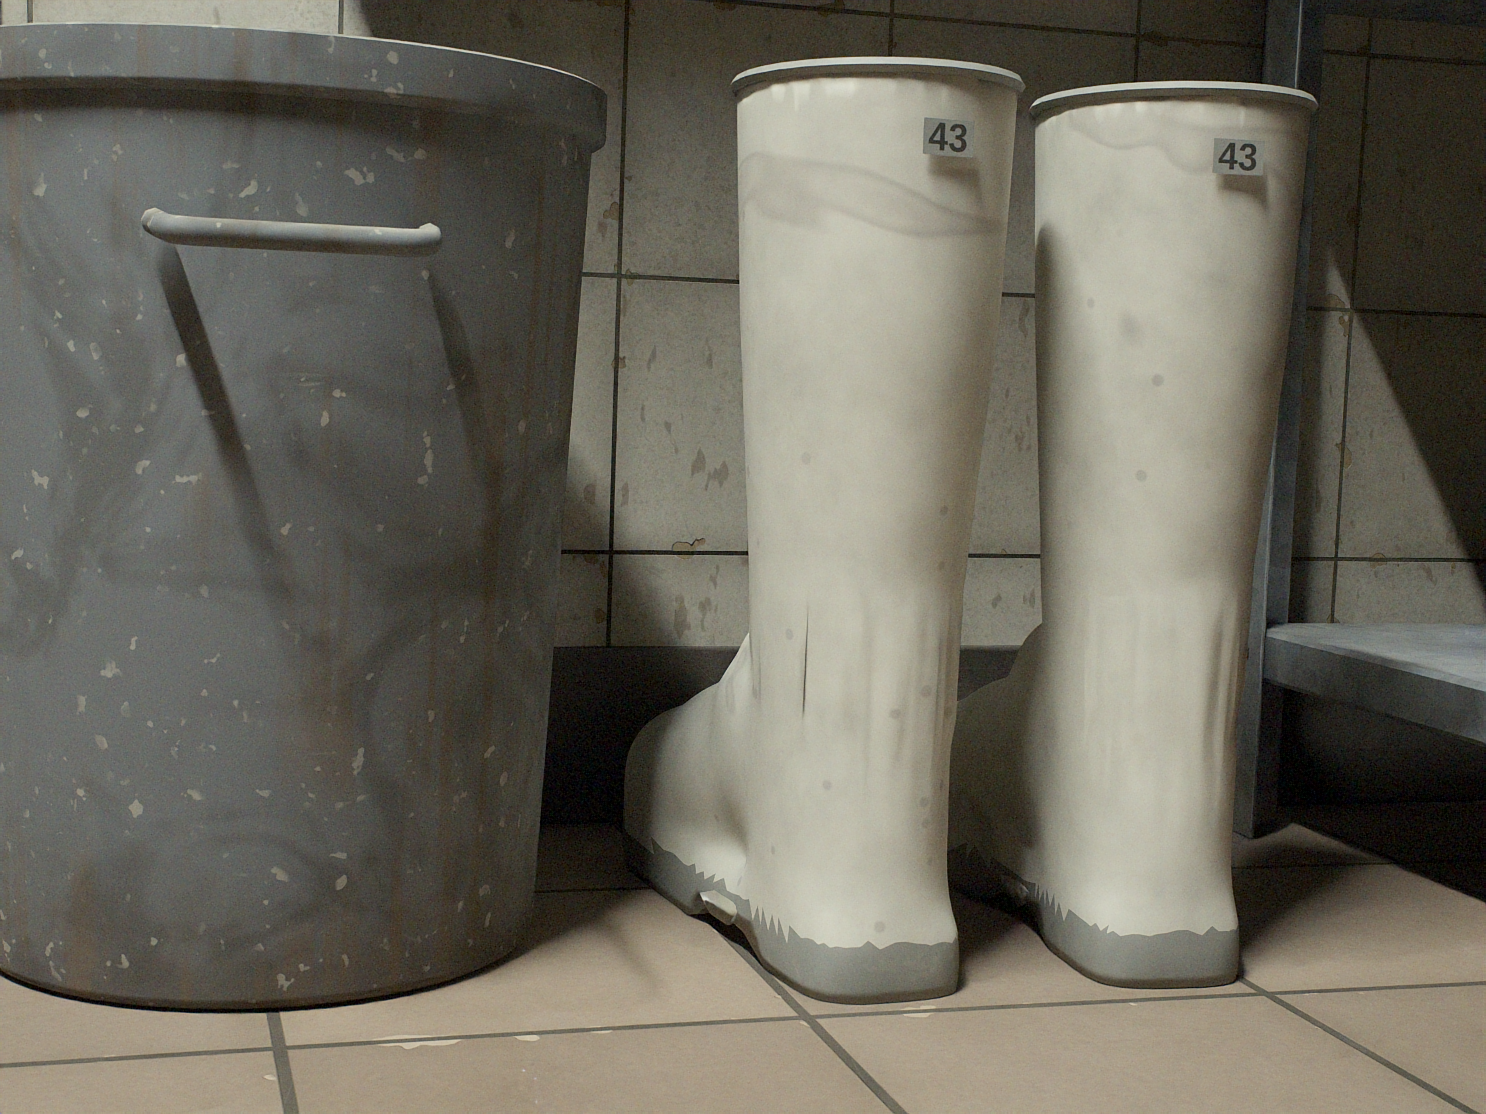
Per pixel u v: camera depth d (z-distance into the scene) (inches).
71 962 31.54
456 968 33.05
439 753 32.14
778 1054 30.29
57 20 40.60
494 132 31.32
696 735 37.64
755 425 33.62
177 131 29.43
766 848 34.18
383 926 31.92
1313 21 45.95
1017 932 37.46
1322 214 48.65
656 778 39.16
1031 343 46.93
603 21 43.55
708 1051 30.31
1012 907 39.23
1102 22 46.66
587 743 44.76
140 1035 30.21
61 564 30.74
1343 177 48.71
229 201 29.59
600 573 44.65
